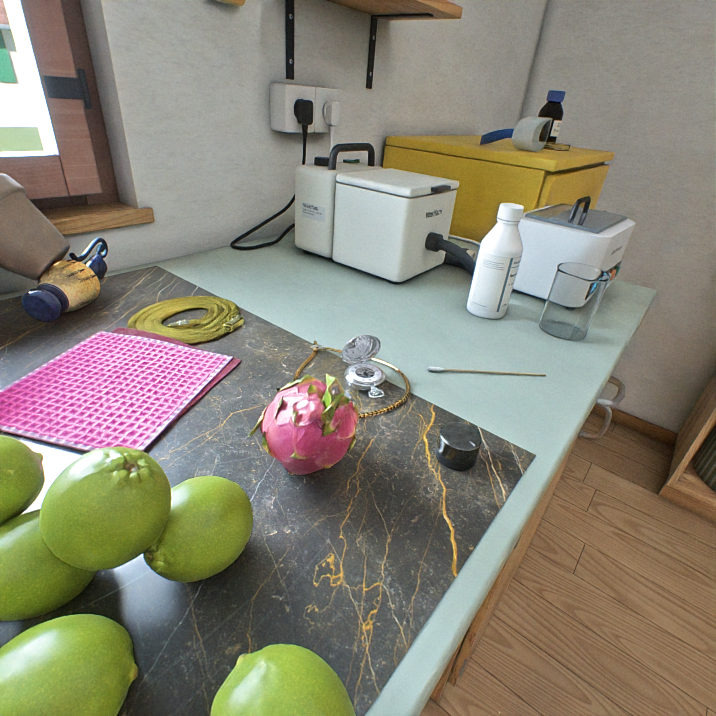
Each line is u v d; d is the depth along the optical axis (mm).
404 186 681
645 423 1896
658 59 1461
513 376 532
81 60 645
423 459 394
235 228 900
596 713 1001
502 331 638
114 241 722
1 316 557
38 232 531
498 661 1079
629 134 1581
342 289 728
